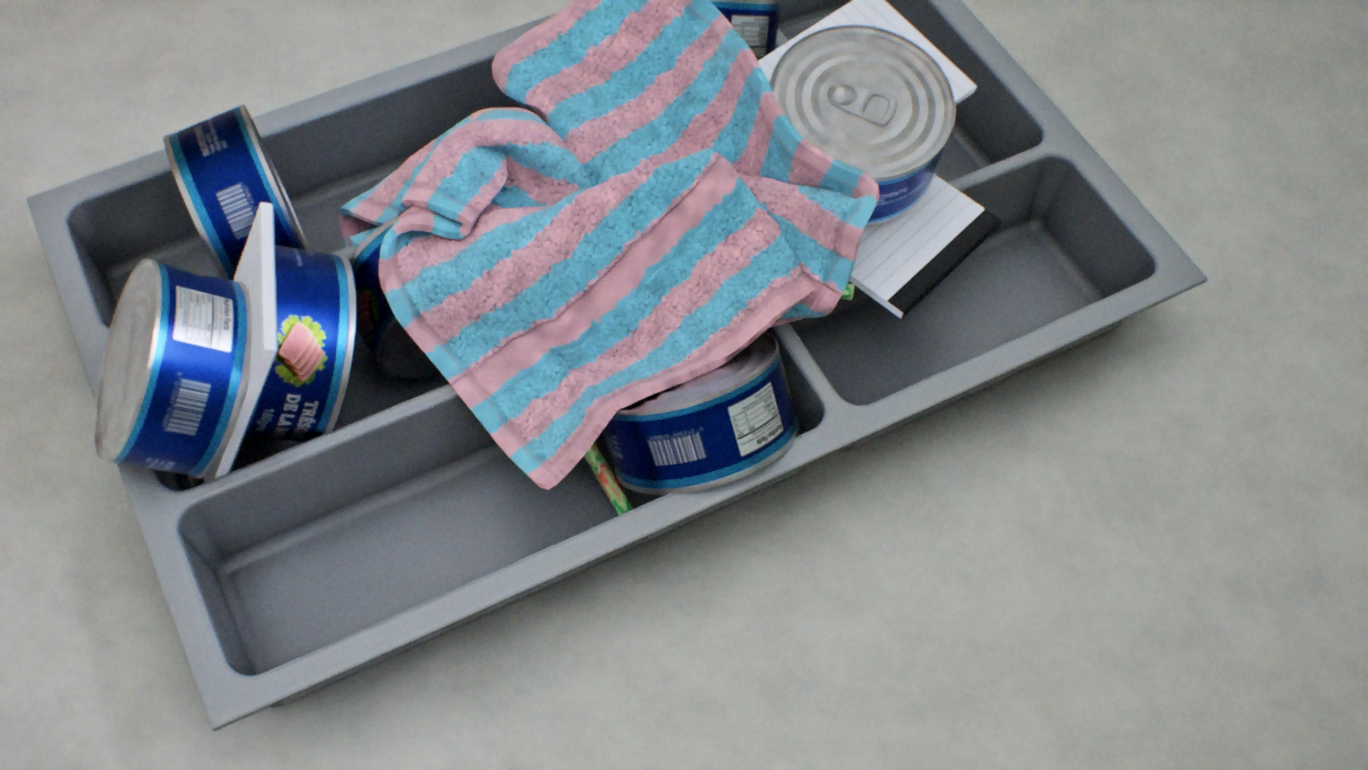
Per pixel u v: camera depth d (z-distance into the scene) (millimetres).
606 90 673
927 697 601
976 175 691
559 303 605
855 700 600
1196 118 786
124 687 597
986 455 666
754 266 616
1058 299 714
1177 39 820
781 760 586
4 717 588
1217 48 817
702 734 591
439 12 819
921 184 637
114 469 654
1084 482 659
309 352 580
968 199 669
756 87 628
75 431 664
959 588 629
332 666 550
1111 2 836
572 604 622
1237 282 724
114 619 613
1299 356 700
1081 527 646
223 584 619
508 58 673
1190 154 771
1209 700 602
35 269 715
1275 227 745
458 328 611
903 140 623
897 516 648
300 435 606
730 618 620
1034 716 597
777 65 636
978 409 680
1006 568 635
